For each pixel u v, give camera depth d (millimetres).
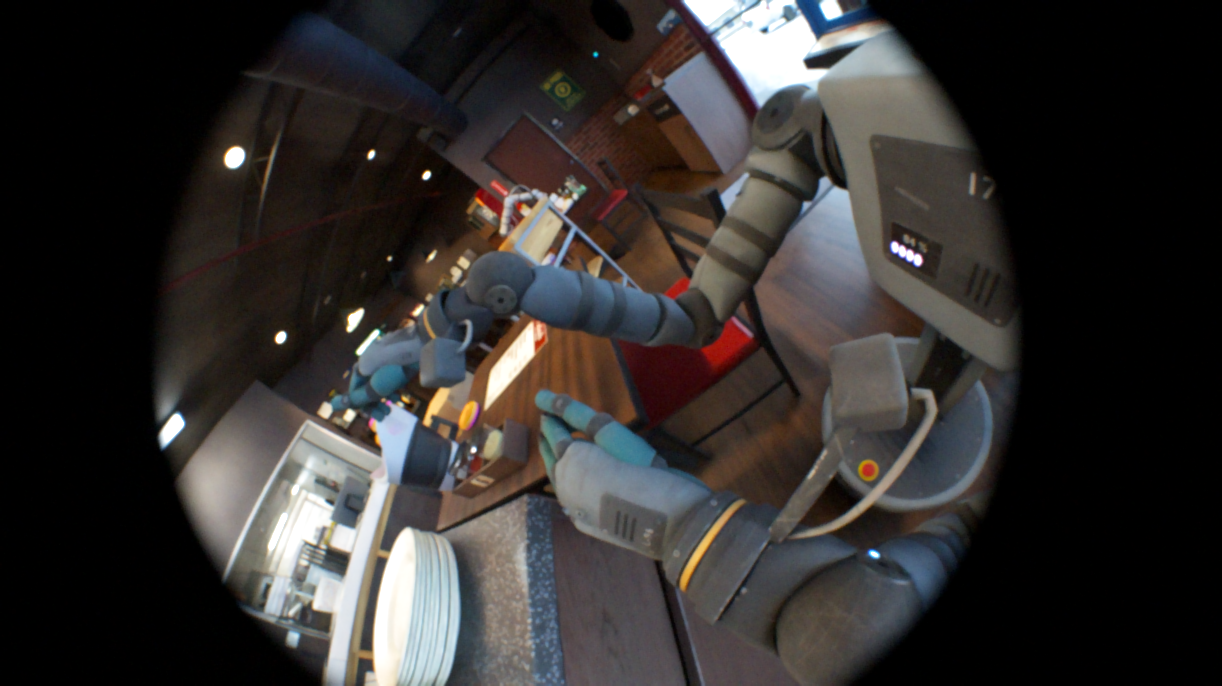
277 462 1657
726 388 978
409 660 93
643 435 1111
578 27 1817
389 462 454
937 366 226
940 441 230
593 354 479
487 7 1392
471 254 6053
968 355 146
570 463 146
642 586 215
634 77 2201
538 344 715
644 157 3142
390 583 205
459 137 2776
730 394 949
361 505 1195
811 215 1001
